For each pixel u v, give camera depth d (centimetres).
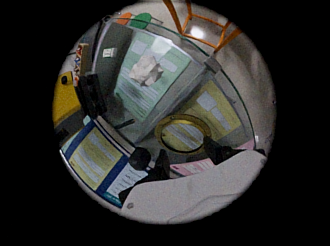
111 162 25.1
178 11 35.8
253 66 38.3
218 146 6.4
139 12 42.0
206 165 17.8
